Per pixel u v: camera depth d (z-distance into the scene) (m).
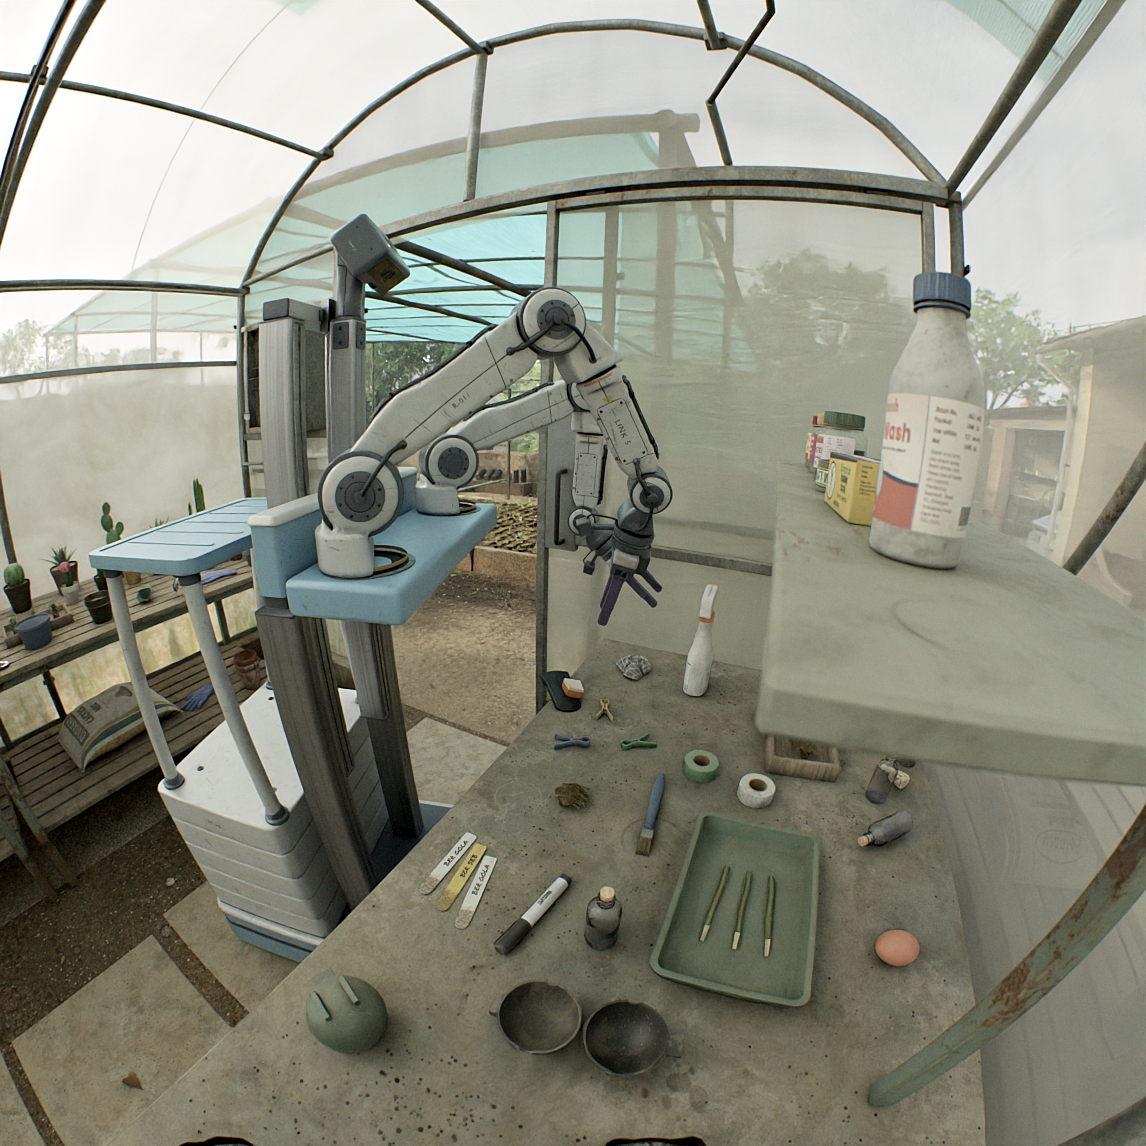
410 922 0.473
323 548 0.548
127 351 1.458
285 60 0.923
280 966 0.908
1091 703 0.098
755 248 1.027
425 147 1.343
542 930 0.482
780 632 0.152
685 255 1.103
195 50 0.686
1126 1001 0.153
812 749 0.765
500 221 2.352
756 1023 0.356
